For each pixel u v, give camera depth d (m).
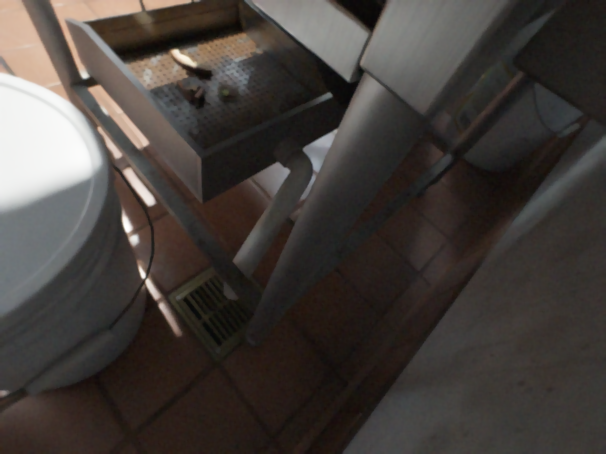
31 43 0.876
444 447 0.292
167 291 0.629
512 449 0.235
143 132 0.565
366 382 0.586
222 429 0.538
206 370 0.577
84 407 0.511
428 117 0.118
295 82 0.729
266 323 0.439
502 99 0.633
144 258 0.652
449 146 0.768
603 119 0.136
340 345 0.654
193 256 0.678
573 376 0.247
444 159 0.738
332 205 0.192
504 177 1.059
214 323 0.647
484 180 1.024
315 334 0.653
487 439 0.261
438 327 0.567
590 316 0.287
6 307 0.236
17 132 0.314
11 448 0.472
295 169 0.551
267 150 0.550
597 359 0.243
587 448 0.196
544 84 0.144
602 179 0.547
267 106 0.667
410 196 0.652
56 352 0.358
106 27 0.594
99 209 0.290
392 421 0.410
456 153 0.756
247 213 0.762
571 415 0.222
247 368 0.593
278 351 0.620
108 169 0.313
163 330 0.593
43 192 0.290
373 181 0.168
